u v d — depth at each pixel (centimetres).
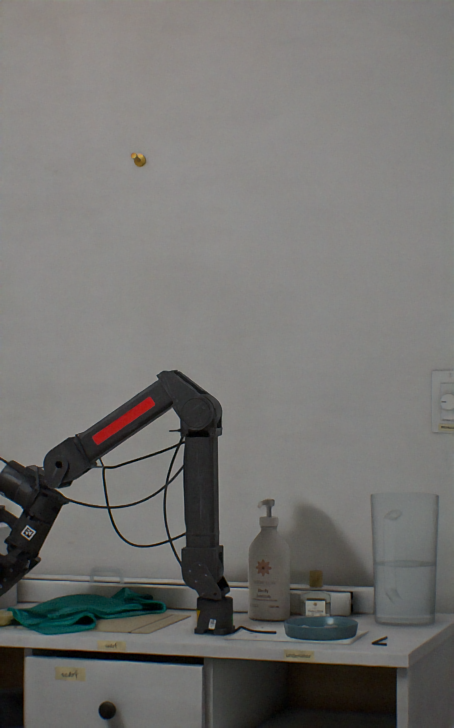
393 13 325.4
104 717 288.0
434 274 323.2
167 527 306.8
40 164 347.7
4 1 350.0
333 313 329.2
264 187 333.3
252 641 287.3
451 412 321.5
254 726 308.5
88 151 344.5
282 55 332.1
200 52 337.2
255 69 333.8
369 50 326.9
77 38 345.2
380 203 326.3
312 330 330.5
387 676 322.2
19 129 349.1
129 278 341.9
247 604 320.4
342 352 328.7
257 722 310.1
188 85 338.0
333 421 329.2
